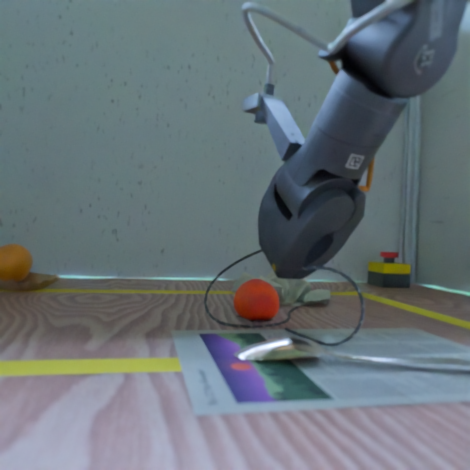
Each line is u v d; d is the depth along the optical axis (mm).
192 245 962
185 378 304
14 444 204
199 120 963
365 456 206
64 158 903
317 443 217
